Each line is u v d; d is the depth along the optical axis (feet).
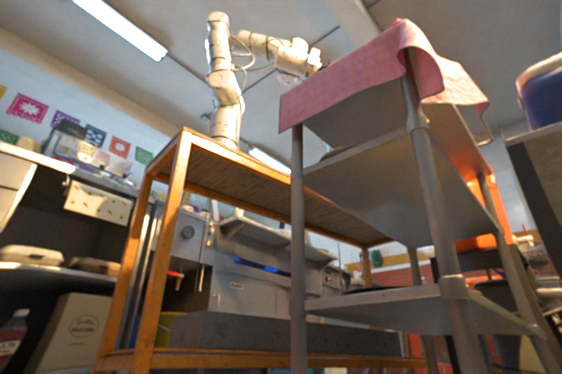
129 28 10.497
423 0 9.933
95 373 3.092
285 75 5.072
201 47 11.397
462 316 1.750
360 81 2.744
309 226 5.738
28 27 11.005
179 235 6.197
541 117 2.452
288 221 5.435
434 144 2.554
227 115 4.469
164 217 3.021
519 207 13.513
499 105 13.897
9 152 4.586
